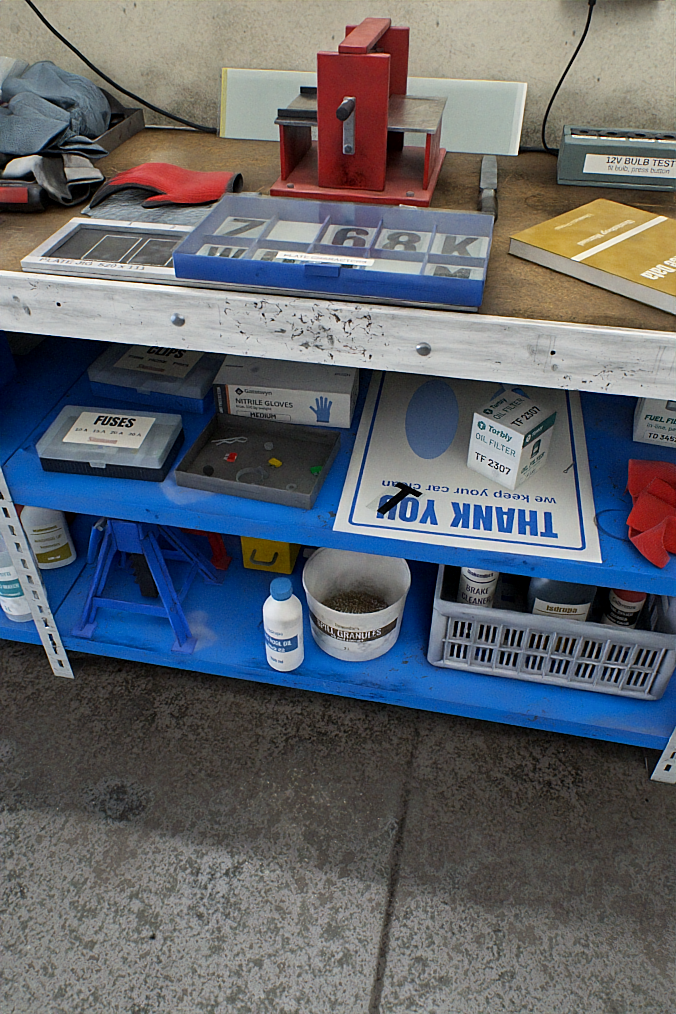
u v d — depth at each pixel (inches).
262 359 54.26
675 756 53.45
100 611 58.72
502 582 61.09
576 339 34.05
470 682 53.83
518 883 48.12
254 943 45.48
